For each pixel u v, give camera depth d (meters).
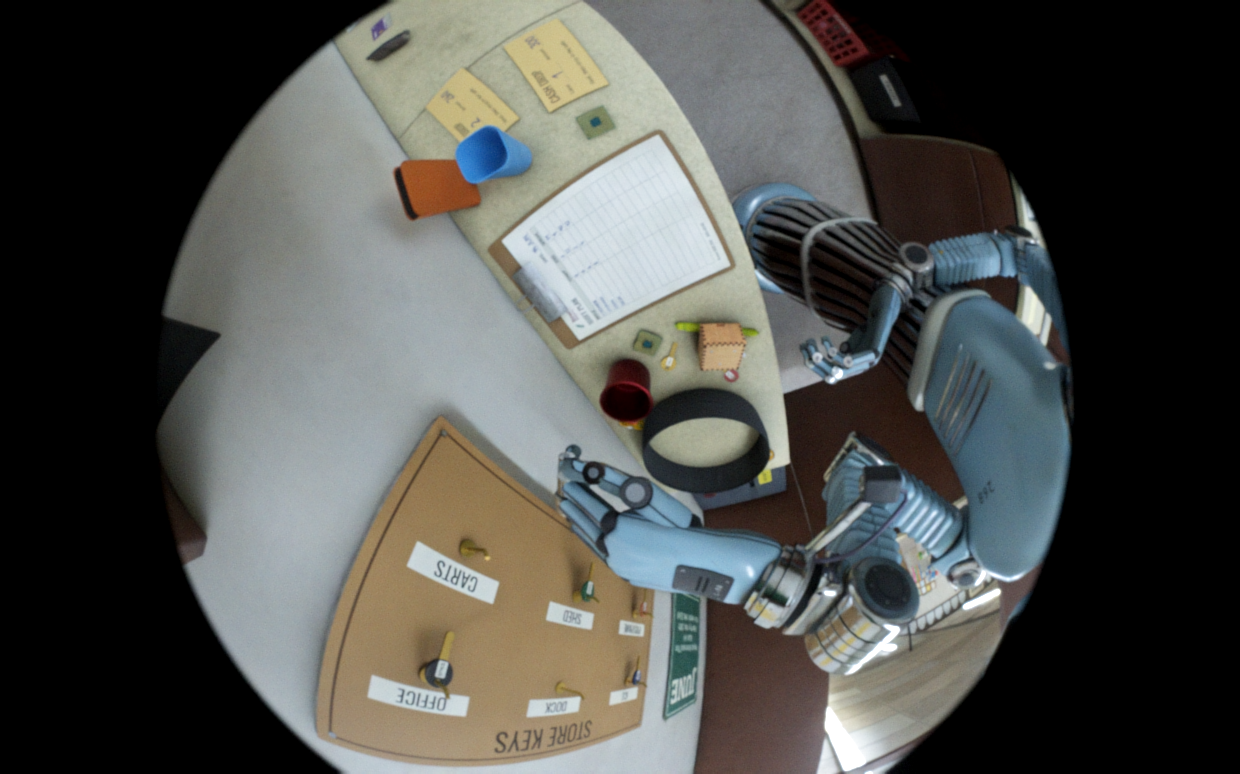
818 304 0.534
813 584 0.118
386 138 0.206
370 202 0.204
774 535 0.925
